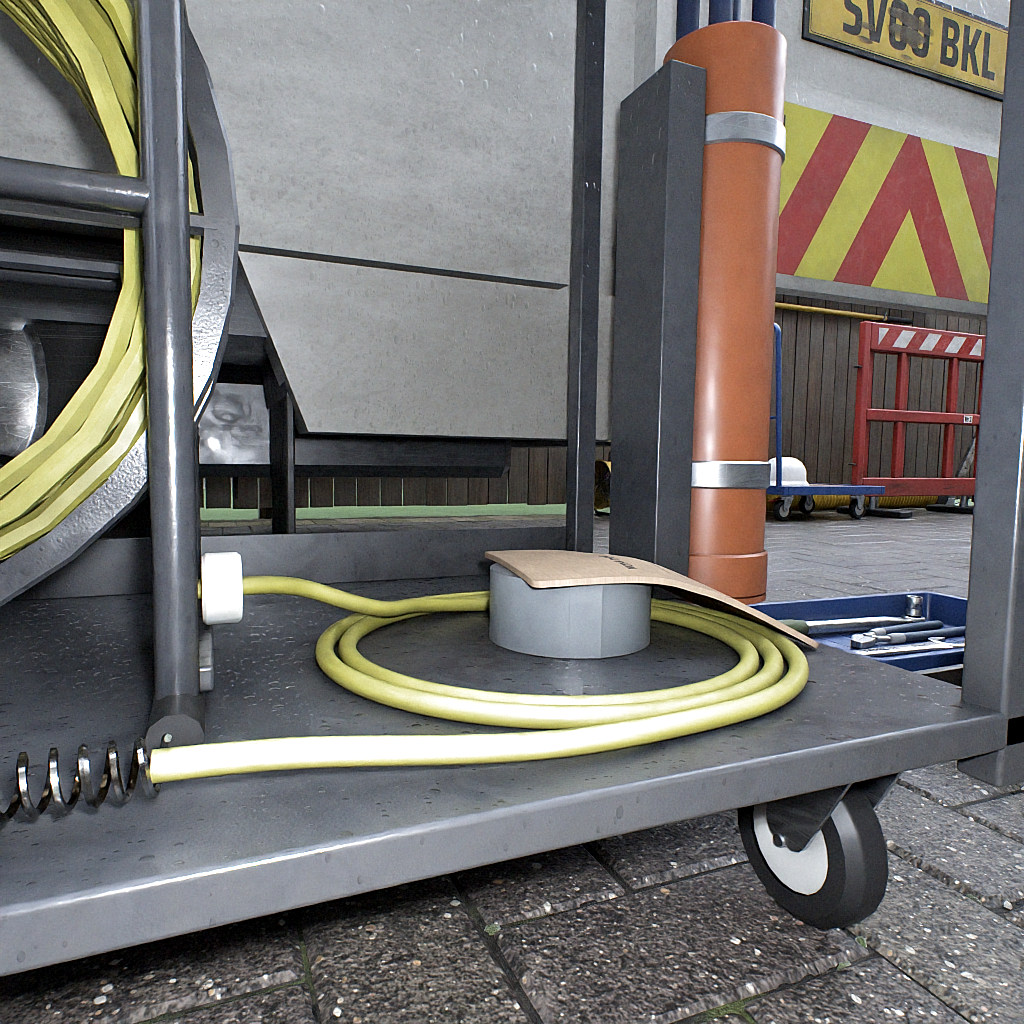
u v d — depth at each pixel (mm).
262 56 682
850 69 1197
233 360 953
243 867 218
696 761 295
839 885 391
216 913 216
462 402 827
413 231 765
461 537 743
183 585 303
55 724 326
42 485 319
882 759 326
